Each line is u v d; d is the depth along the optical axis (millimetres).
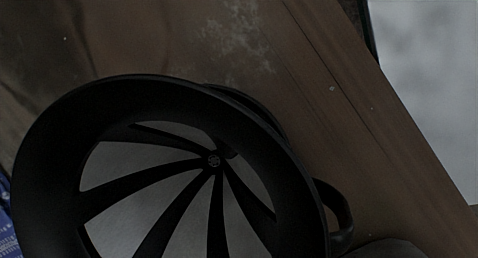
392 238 171
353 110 161
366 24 315
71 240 120
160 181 153
